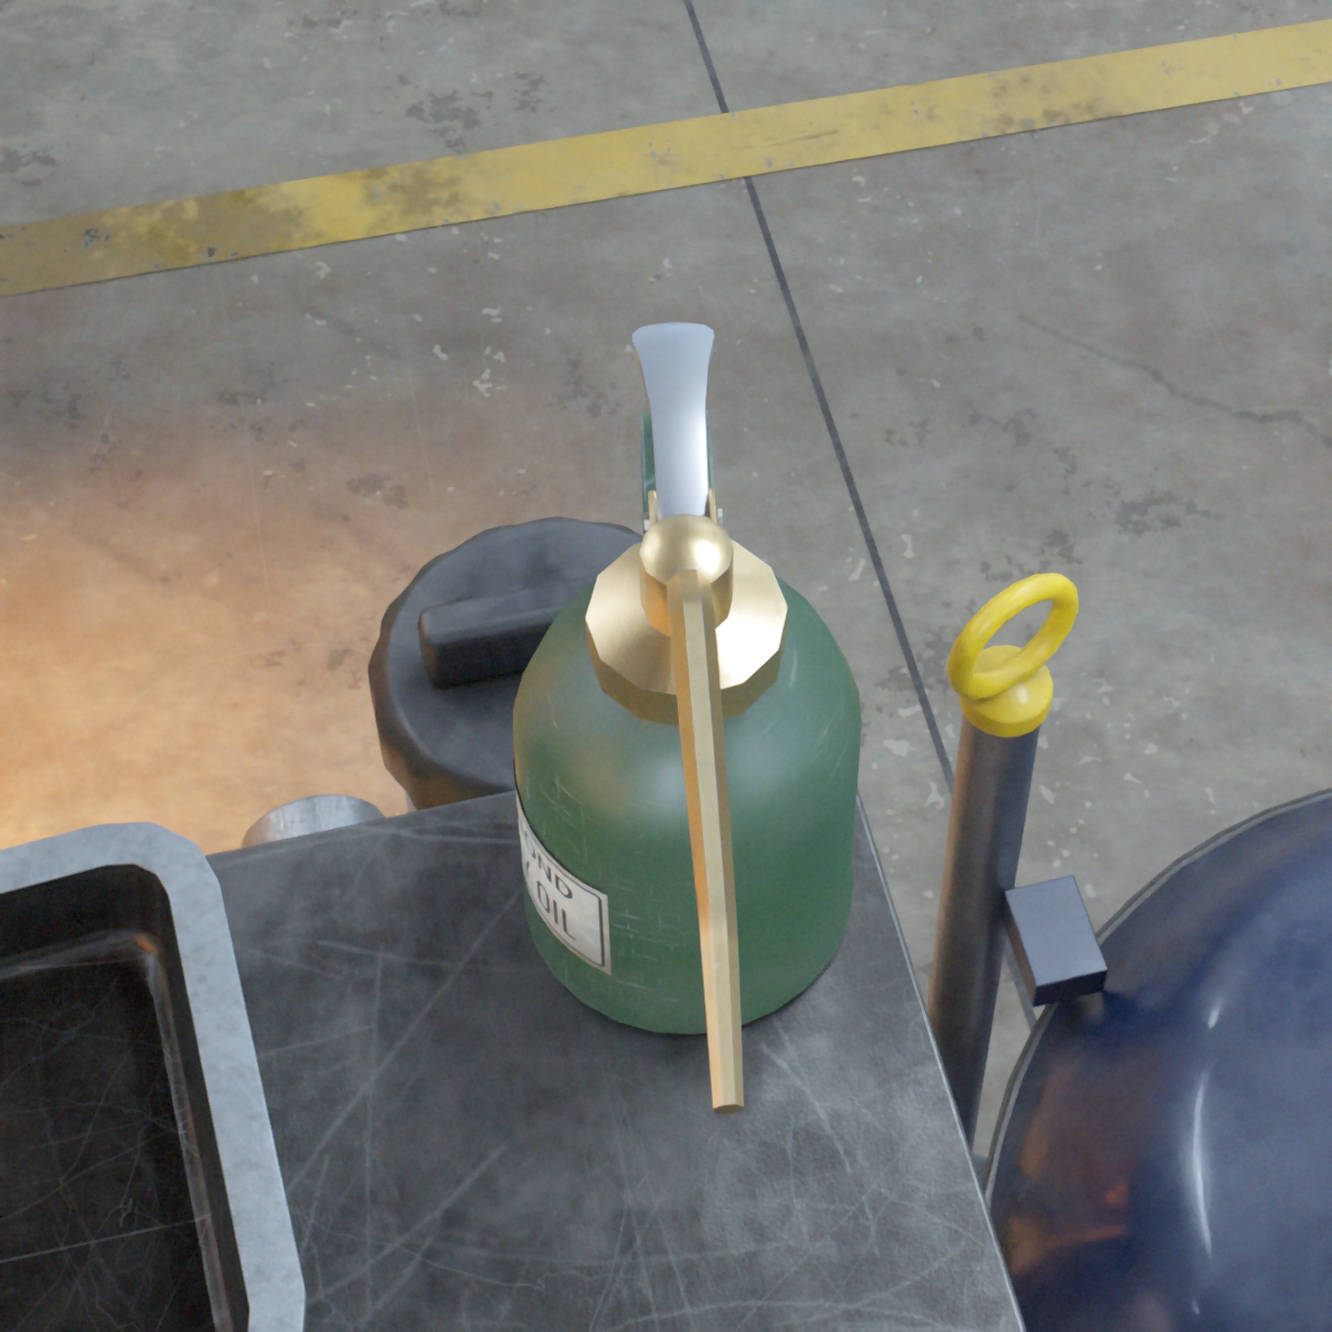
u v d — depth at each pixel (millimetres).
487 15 2164
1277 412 1926
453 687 751
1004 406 1915
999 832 901
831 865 627
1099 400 1924
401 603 771
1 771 1669
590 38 2152
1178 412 1921
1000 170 2077
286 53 2121
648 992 632
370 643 1749
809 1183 622
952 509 1850
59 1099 623
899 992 656
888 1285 607
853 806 633
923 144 2090
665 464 593
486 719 745
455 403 1889
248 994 646
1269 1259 802
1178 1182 827
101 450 1844
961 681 831
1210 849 984
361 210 2009
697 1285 604
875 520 1840
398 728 744
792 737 594
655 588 571
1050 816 1689
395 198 2019
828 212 2036
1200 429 1911
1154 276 2010
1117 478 1877
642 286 1974
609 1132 628
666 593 569
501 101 2098
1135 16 2207
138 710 1705
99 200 2002
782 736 593
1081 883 1658
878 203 2045
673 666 577
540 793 600
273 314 1936
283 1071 633
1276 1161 821
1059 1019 930
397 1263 604
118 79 2090
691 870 592
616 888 601
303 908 662
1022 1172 885
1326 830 937
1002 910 938
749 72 2136
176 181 2020
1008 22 2193
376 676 757
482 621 738
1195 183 2079
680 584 555
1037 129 2110
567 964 643
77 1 2148
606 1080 636
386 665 756
